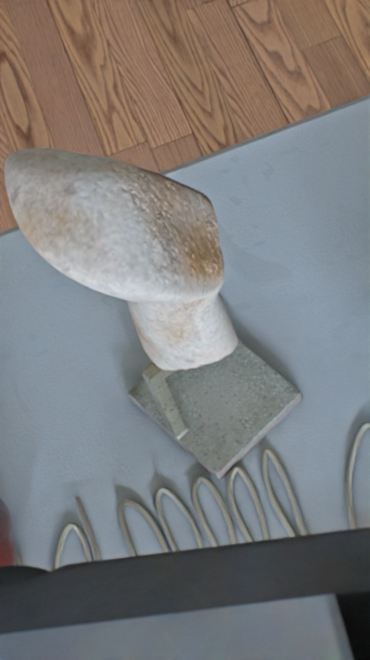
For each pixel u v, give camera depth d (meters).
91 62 1.558
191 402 0.435
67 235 0.305
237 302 0.460
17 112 1.537
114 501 0.427
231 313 0.458
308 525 0.409
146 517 0.419
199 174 0.495
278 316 0.454
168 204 0.320
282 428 0.430
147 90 1.515
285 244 0.470
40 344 0.467
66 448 0.442
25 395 0.457
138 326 0.375
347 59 1.480
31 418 0.451
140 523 0.421
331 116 0.498
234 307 0.459
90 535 0.420
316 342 0.445
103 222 0.303
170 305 0.344
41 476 0.438
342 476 0.416
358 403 0.429
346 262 0.460
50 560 0.420
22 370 0.463
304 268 0.462
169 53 1.540
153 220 0.309
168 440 0.436
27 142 1.508
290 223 0.474
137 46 1.557
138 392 0.441
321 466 0.419
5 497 0.436
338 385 0.434
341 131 0.493
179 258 0.310
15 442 0.447
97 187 0.307
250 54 1.514
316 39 1.506
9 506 0.434
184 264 0.312
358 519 0.407
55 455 0.441
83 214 0.305
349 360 0.439
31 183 0.315
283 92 1.472
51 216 0.309
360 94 1.448
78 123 1.508
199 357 0.370
